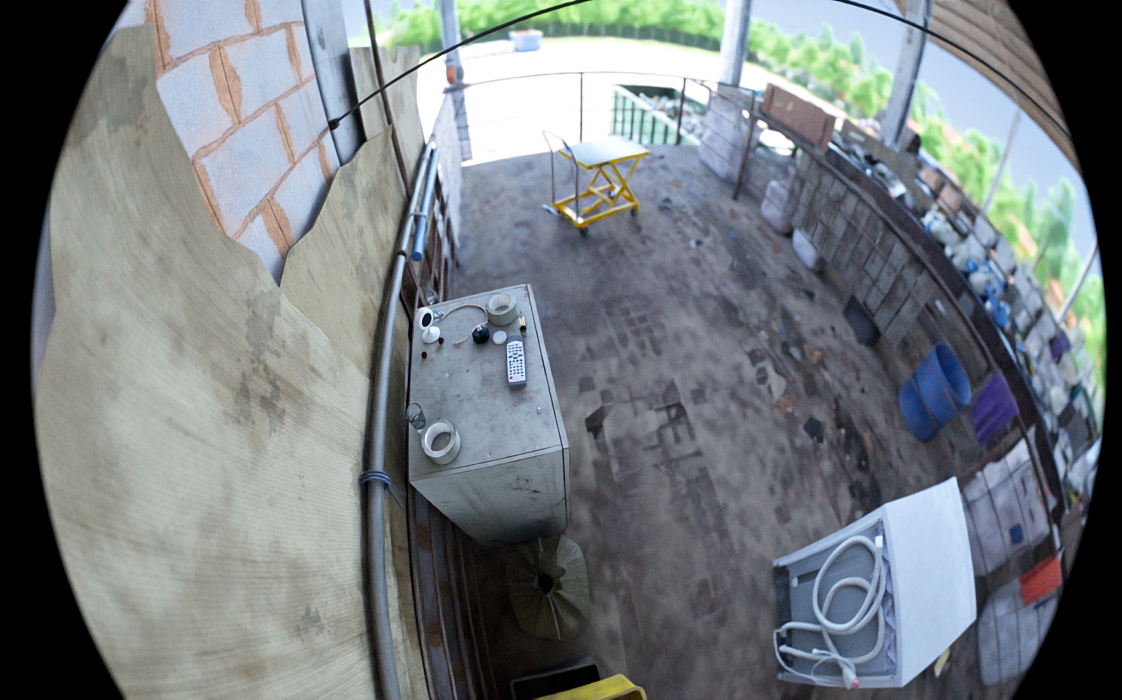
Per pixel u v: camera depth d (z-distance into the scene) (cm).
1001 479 75.1
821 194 227.2
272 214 50.9
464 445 86.4
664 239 296.2
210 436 26.1
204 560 18.8
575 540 155.0
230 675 14.0
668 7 3616.1
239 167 37.6
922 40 188.1
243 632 20.1
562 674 114.5
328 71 68.7
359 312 87.4
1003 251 270.8
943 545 55.9
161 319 18.6
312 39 54.7
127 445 11.0
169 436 18.3
